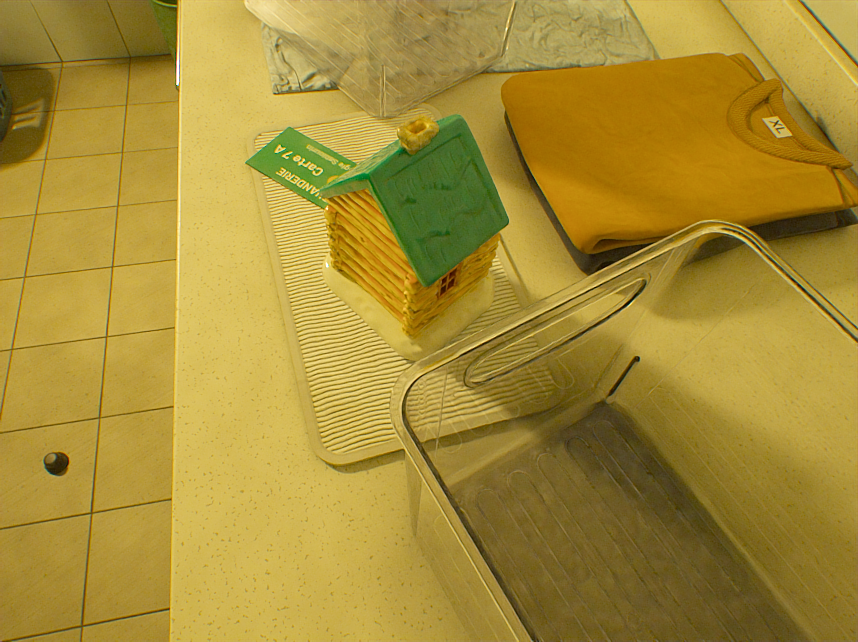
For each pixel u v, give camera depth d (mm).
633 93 487
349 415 360
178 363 376
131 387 1273
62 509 1136
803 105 541
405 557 323
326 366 377
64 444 1201
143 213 1521
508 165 484
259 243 429
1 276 1400
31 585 1066
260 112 500
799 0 568
